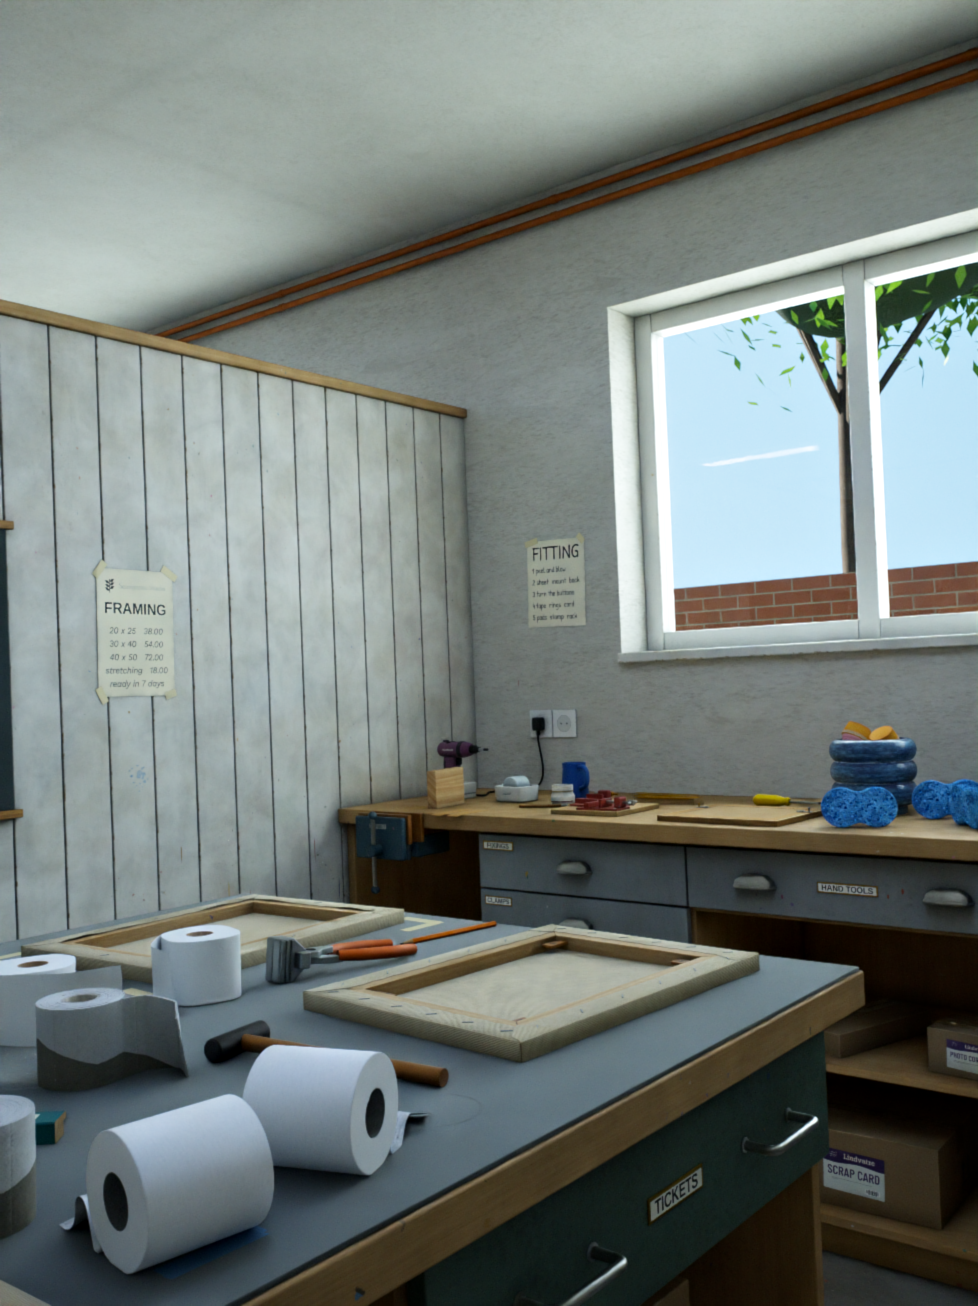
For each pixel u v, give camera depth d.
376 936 1.604
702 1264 1.417
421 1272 0.768
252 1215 0.723
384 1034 1.151
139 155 3.289
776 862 2.554
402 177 3.499
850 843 2.415
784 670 3.164
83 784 2.727
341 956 1.412
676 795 3.146
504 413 3.737
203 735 2.992
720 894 2.638
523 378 3.690
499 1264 0.876
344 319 4.171
